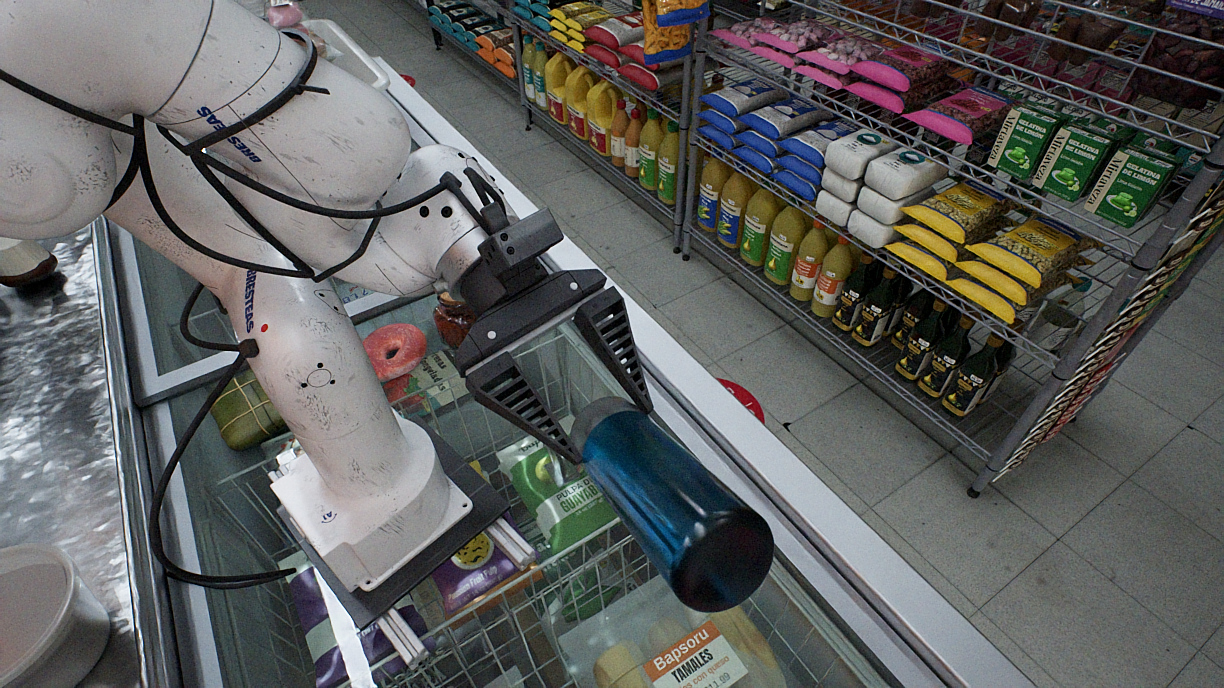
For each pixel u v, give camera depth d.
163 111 0.320
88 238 0.950
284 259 0.498
